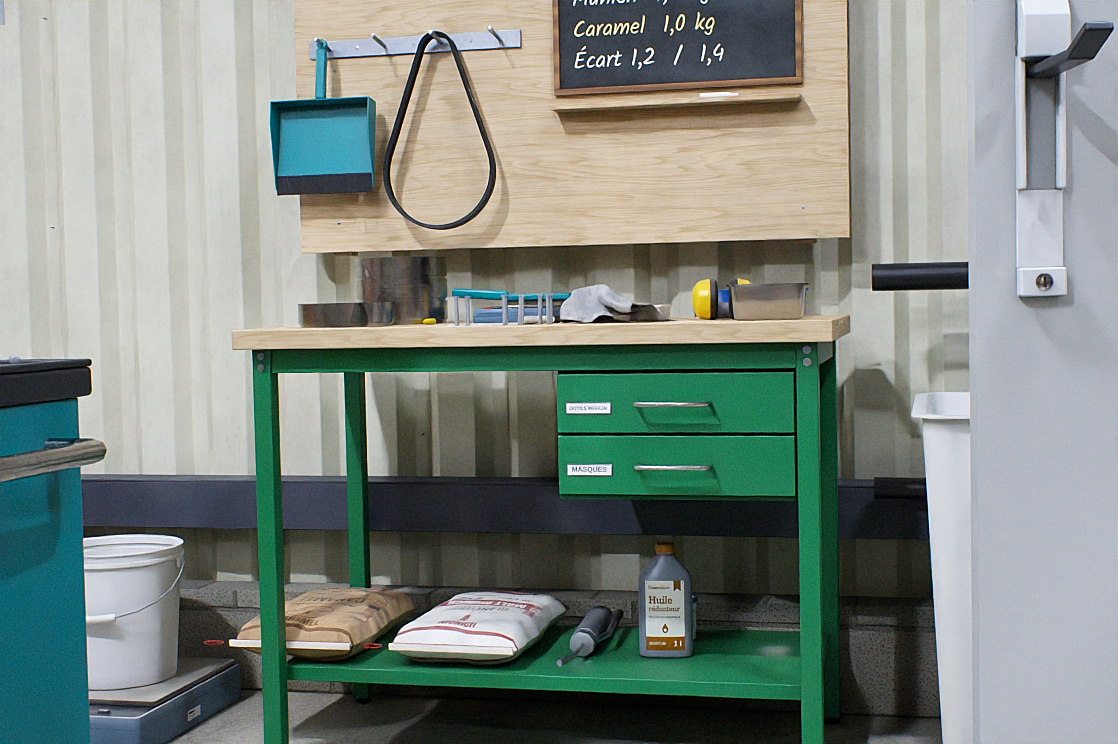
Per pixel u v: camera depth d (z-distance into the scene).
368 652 3.354
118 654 3.467
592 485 3.033
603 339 2.980
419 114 3.674
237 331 3.156
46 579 1.590
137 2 3.954
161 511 3.886
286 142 3.708
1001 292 1.209
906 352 3.583
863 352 3.575
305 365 3.163
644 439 3.004
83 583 1.659
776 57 3.468
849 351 3.593
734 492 2.968
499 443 3.831
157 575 3.503
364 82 3.702
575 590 3.742
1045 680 1.223
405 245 3.699
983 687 1.223
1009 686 1.223
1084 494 1.217
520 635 3.204
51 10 4.056
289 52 3.865
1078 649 1.223
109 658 3.464
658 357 2.992
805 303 3.338
